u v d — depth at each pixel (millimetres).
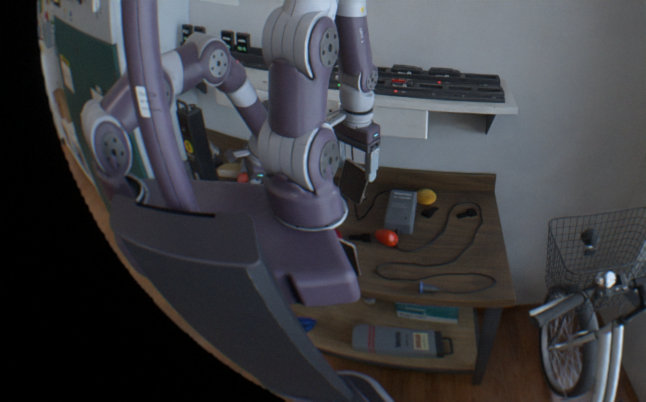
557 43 1247
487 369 936
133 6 218
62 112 799
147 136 226
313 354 241
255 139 694
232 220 255
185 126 732
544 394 721
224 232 231
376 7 1195
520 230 1318
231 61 592
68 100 608
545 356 976
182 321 406
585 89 1271
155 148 230
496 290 734
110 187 207
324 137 452
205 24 1152
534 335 1185
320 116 454
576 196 1318
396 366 783
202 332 129
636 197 1303
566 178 1304
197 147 752
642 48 1272
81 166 799
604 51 1262
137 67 222
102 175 203
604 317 1193
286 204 401
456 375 882
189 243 186
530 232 1323
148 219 175
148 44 235
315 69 443
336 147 478
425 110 975
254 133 680
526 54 1243
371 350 822
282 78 427
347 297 340
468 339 1002
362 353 810
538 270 1354
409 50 1216
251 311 194
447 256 870
